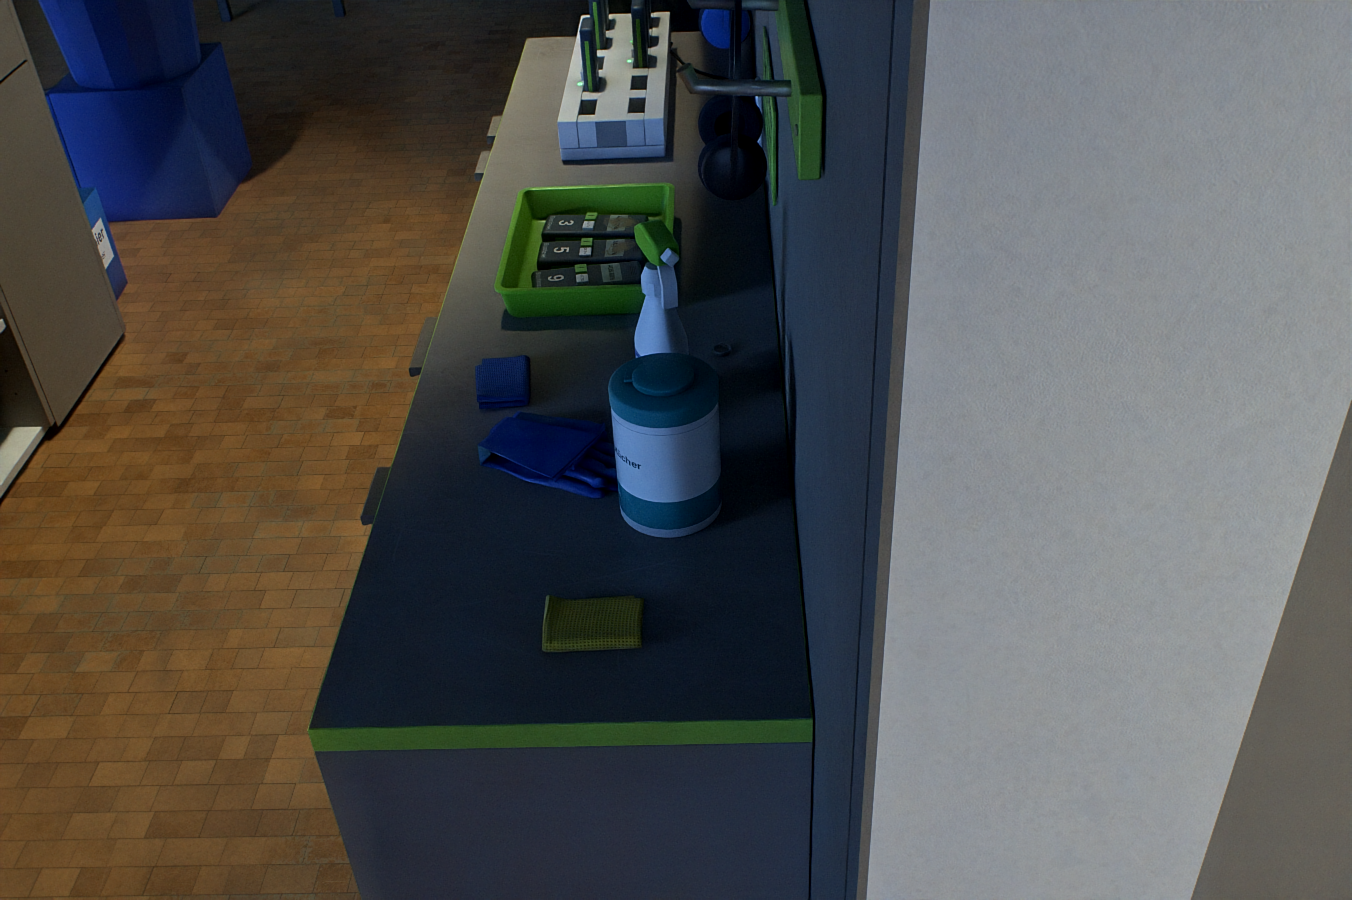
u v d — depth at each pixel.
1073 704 0.676
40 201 3.059
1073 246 0.517
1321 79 0.475
